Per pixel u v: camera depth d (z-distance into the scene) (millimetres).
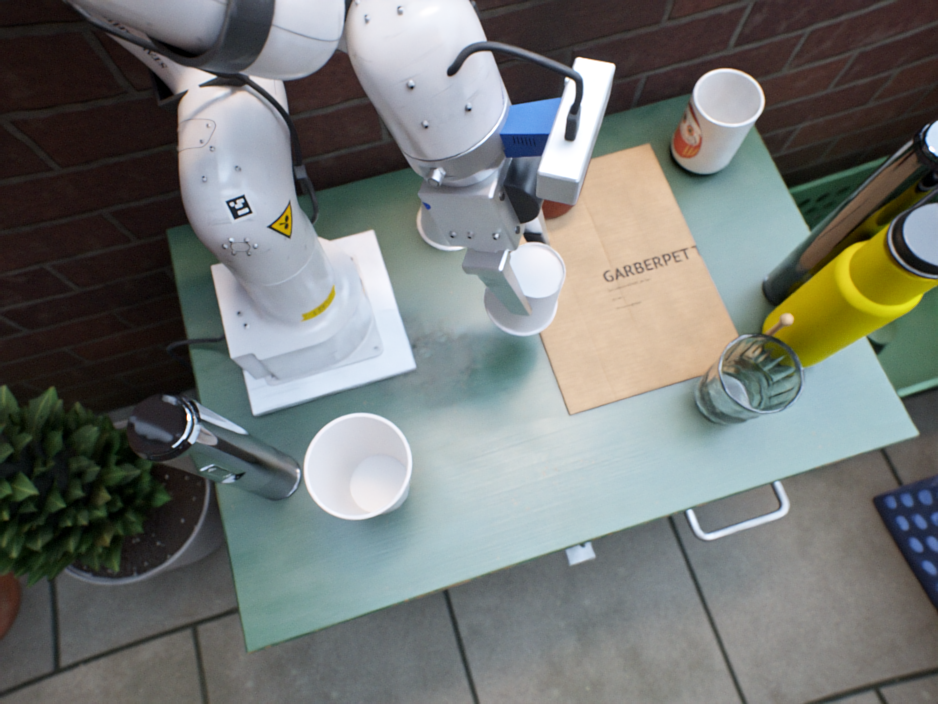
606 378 700
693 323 720
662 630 1167
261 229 461
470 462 675
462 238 480
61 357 1034
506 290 526
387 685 1137
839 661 1155
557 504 662
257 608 630
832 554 1210
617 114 810
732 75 714
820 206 1210
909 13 880
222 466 485
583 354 708
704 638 1164
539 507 661
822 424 690
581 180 380
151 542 1014
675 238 753
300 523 655
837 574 1199
